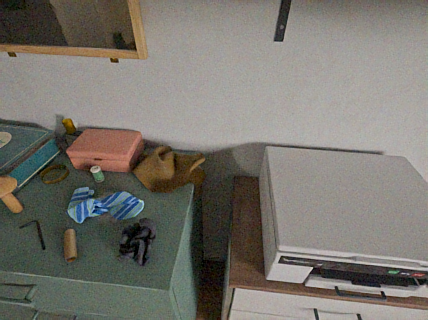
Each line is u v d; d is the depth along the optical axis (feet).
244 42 1.732
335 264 1.466
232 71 1.885
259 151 2.411
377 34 1.613
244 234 2.044
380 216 1.606
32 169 2.038
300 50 1.730
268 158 2.073
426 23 1.544
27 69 2.054
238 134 2.295
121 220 1.749
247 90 1.980
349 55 1.720
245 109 2.103
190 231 2.154
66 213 1.731
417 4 1.483
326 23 1.600
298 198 1.714
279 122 2.158
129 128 2.381
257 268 1.814
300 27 1.631
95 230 1.678
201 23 1.676
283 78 1.882
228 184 2.799
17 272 1.438
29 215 1.763
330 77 1.839
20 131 2.190
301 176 1.899
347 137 2.192
